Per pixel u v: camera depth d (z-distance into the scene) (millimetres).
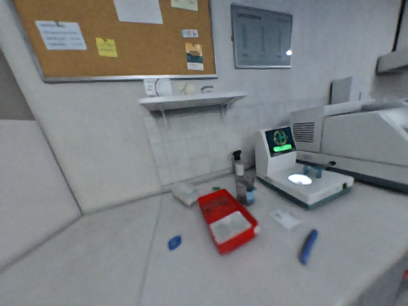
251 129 834
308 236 341
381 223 347
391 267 359
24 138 458
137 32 538
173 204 590
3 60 437
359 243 305
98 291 287
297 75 882
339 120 566
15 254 408
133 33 535
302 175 556
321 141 660
